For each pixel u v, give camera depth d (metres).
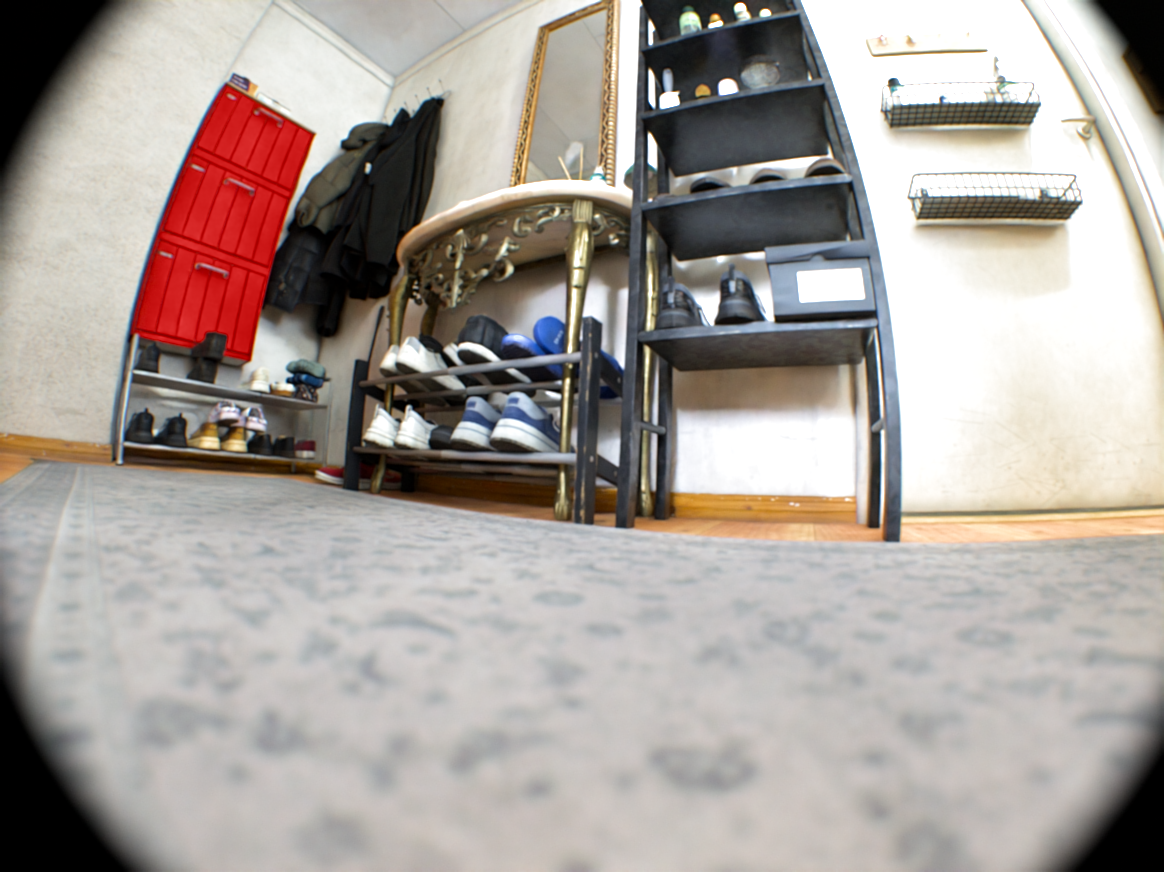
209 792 0.060
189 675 0.104
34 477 0.364
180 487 0.609
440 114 1.655
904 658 0.166
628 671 0.178
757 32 0.773
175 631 0.130
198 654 0.120
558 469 0.873
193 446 1.156
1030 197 0.647
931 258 0.843
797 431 0.911
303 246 1.612
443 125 1.704
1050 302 0.689
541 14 1.545
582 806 0.089
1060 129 0.651
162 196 0.987
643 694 0.157
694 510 0.984
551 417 0.924
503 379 1.011
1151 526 0.389
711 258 1.047
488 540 0.517
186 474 0.888
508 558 0.421
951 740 0.095
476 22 1.719
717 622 0.245
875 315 0.620
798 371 0.923
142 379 0.998
